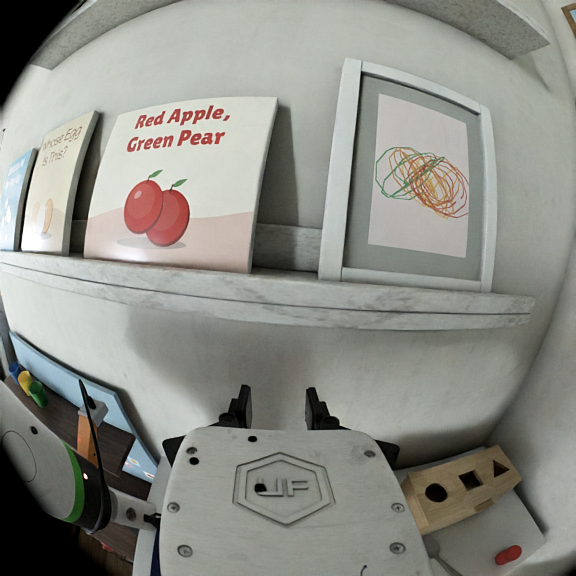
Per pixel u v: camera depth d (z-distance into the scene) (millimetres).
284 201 241
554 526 129
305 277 237
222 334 274
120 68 138
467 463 314
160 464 293
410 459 424
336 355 304
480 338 338
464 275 237
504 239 293
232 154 189
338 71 204
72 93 115
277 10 161
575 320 307
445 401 371
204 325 267
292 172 233
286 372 302
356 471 81
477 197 232
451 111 217
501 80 219
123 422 267
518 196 277
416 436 393
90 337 242
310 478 75
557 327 352
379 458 91
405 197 217
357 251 215
